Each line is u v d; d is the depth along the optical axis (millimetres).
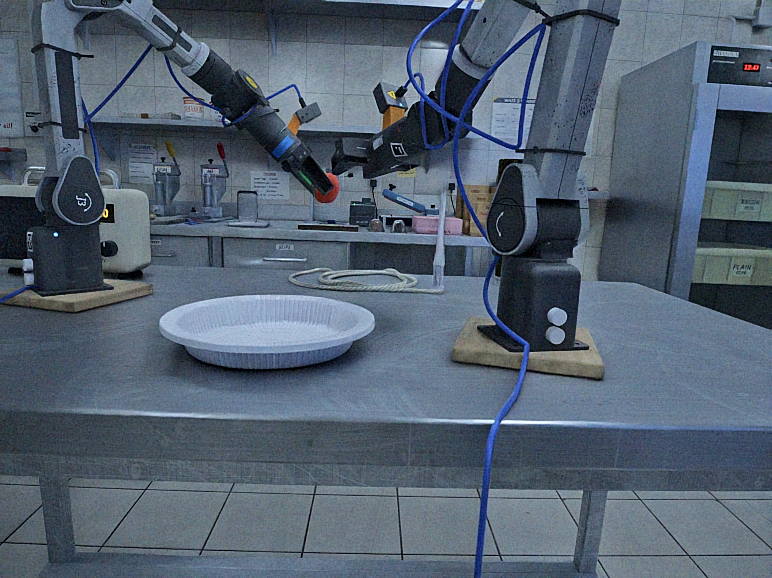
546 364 484
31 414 364
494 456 381
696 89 2014
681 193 2099
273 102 2669
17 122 2637
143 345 518
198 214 2461
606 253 2765
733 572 1470
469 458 381
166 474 424
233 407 381
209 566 1100
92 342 520
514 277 520
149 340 535
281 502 1735
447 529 1630
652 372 500
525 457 382
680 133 2112
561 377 476
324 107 2681
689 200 2086
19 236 852
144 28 718
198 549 1489
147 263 910
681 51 2116
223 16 2580
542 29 469
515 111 2711
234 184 2744
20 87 2603
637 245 2439
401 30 2619
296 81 2652
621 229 2604
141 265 891
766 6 2643
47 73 629
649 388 456
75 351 490
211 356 459
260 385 426
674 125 2157
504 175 507
